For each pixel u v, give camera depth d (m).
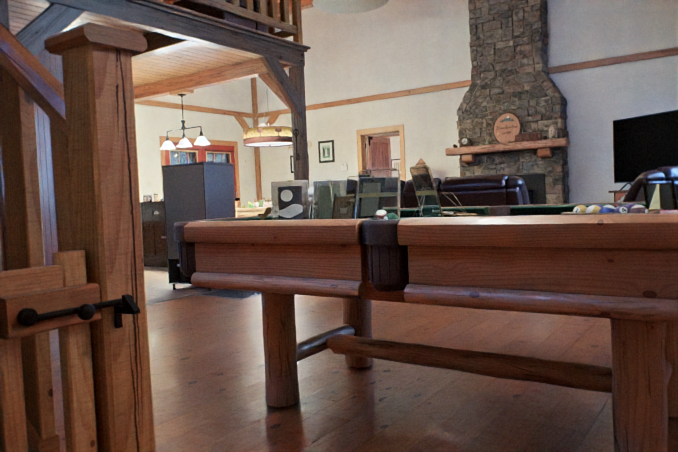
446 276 1.771
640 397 1.665
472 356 2.324
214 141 11.873
